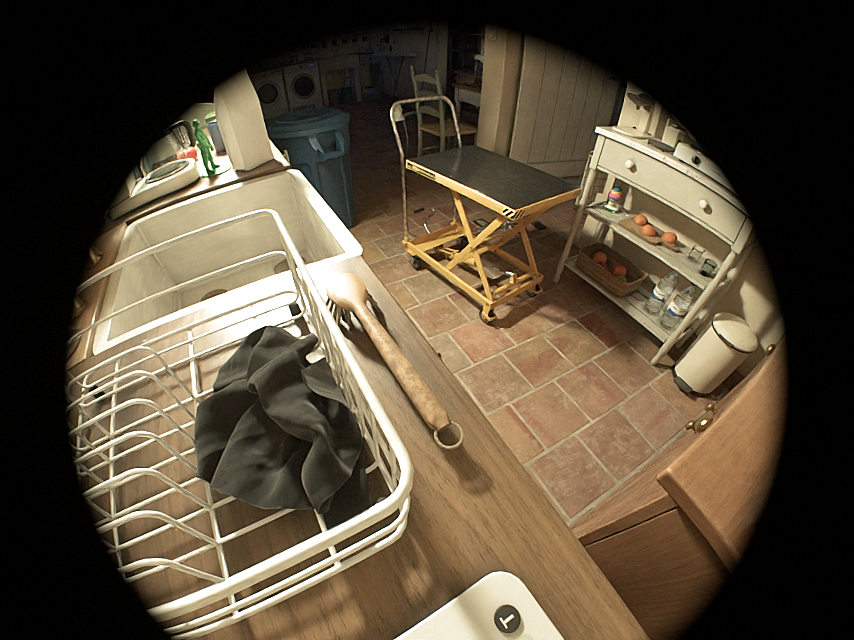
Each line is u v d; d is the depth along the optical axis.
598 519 0.603
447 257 2.047
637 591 0.451
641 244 1.310
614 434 1.285
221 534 0.240
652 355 1.549
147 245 0.659
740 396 0.372
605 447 1.251
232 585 0.117
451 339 1.609
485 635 0.189
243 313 0.398
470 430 0.299
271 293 0.422
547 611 0.210
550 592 0.218
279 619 0.206
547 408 1.362
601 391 1.415
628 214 1.485
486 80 1.932
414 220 2.350
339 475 0.223
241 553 0.232
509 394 1.406
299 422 0.231
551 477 1.180
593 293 1.840
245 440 0.253
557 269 1.812
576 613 0.209
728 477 0.304
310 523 0.248
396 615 0.210
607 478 1.173
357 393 0.219
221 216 0.715
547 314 1.723
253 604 0.211
